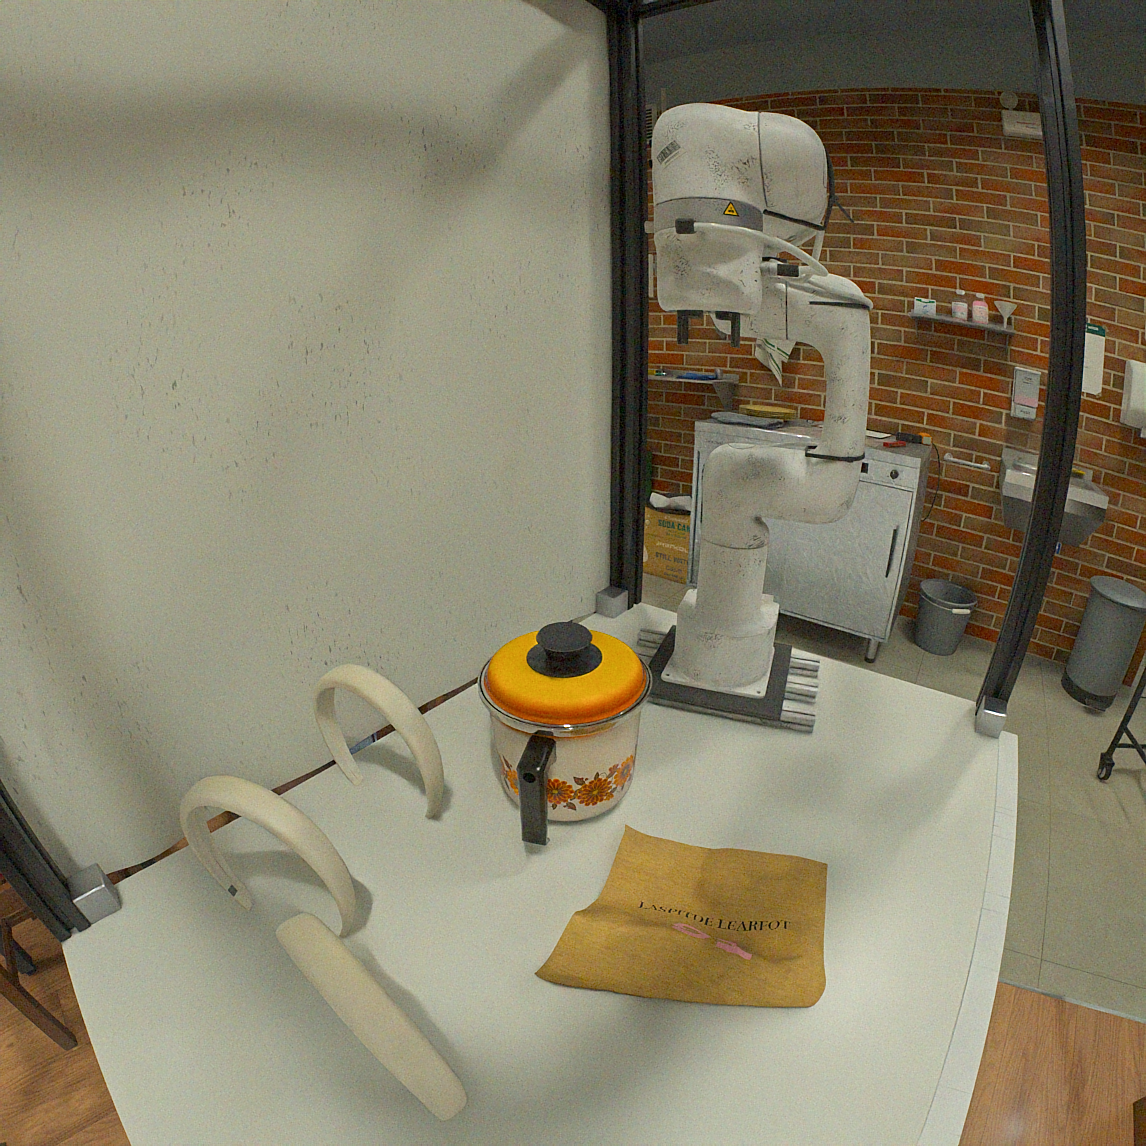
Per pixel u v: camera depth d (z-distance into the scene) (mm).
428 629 657
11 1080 402
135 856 377
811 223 332
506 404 663
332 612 541
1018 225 1474
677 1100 244
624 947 327
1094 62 902
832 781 532
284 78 311
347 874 341
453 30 412
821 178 280
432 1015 306
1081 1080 463
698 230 304
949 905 357
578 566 870
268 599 474
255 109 307
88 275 264
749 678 653
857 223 1940
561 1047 288
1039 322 1583
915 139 1591
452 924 387
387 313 503
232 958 318
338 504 520
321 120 362
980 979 282
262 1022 271
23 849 249
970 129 1409
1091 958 697
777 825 483
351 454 518
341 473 514
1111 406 1474
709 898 405
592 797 475
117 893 340
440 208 504
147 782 391
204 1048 236
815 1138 201
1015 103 1207
